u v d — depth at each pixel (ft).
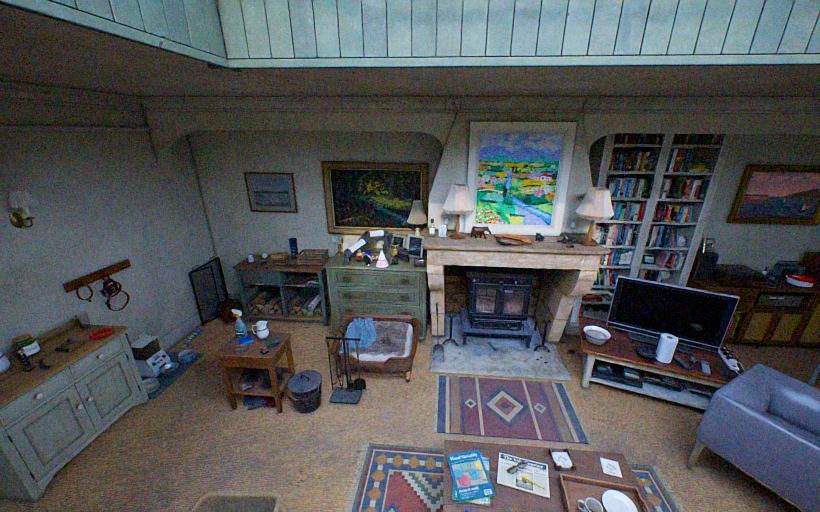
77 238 9.166
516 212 10.913
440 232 10.817
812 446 6.048
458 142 10.441
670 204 11.516
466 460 6.601
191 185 13.175
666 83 6.984
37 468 7.236
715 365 9.353
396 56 4.791
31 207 8.128
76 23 2.979
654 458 8.293
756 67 5.247
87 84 7.857
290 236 14.070
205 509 6.450
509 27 4.556
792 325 11.997
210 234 14.335
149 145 11.267
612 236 11.888
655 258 12.405
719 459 8.280
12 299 7.831
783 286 11.809
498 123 10.039
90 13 3.097
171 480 7.681
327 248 14.129
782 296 11.752
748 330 12.207
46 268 8.478
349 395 10.103
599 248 9.840
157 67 5.649
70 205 8.968
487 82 7.043
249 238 14.262
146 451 8.369
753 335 12.262
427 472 7.891
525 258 10.030
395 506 7.169
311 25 4.741
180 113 10.920
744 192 11.893
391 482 7.659
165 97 10.404
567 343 12.801
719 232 12.559
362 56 4.827
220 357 8.963
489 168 10.542
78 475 7.775
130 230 10.697
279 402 9.408
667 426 9.203
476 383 10.704
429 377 10.969
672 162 10.878
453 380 10.825
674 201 12.254
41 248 8.358
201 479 7.708
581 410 9.711
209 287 14.388
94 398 8.402
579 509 5.785
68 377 7.784
